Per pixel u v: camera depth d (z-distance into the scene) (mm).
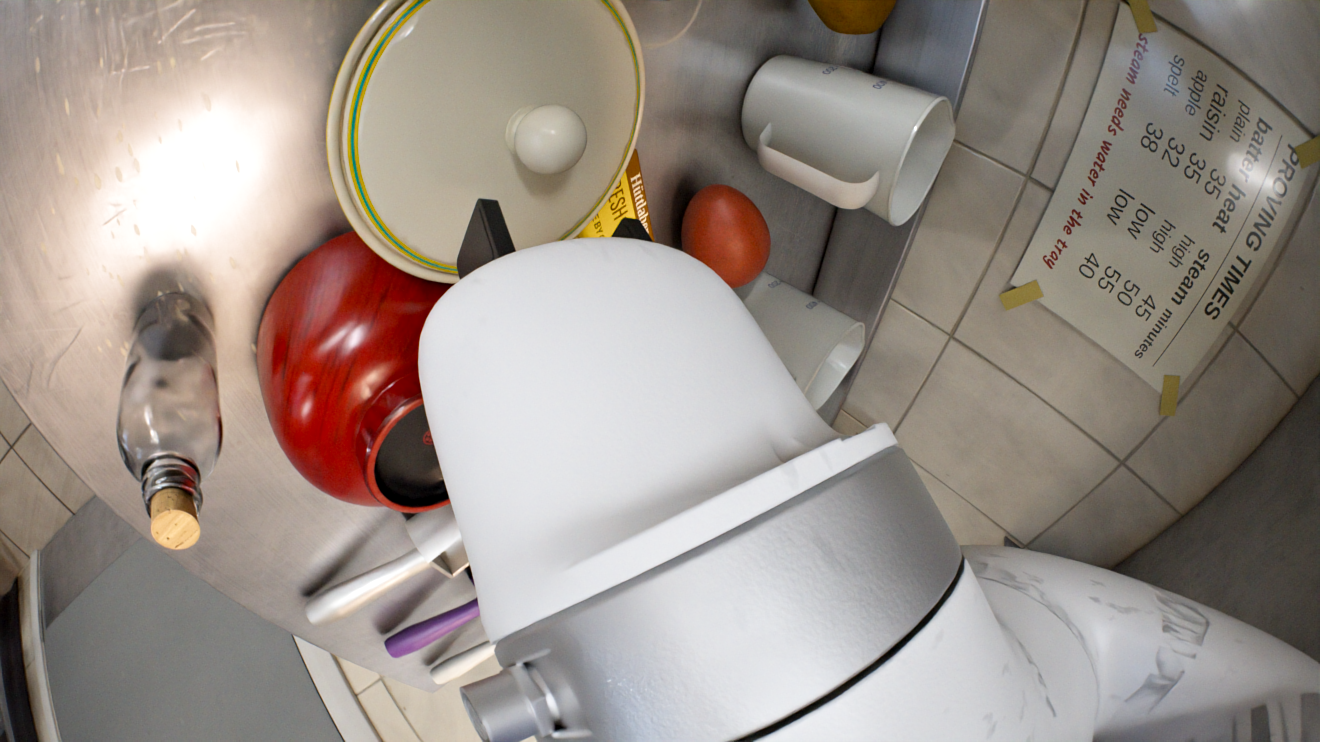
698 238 289
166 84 67
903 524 52
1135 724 53
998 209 378
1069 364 390
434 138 106
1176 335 281
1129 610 64
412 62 91
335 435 138
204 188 100
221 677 397
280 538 198
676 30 214
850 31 247
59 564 332
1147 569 338
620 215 225
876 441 60
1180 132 204
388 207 112
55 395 65
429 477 175
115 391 94
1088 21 218
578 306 68
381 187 107
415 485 170
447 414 64
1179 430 309
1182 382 289
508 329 65
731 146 307
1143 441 349
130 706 264
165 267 99
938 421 551
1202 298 247
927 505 59
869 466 55
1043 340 402
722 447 62
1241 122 151
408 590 313
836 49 319
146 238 87
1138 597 66
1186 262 249
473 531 58
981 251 413
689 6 208
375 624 301
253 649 450
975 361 476
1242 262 202
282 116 111
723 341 77
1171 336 286
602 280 72
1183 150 210
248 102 97
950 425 540
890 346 555
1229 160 177
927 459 592
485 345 64
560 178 145
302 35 98
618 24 128
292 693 428
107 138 56
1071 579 76
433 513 265
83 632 285
